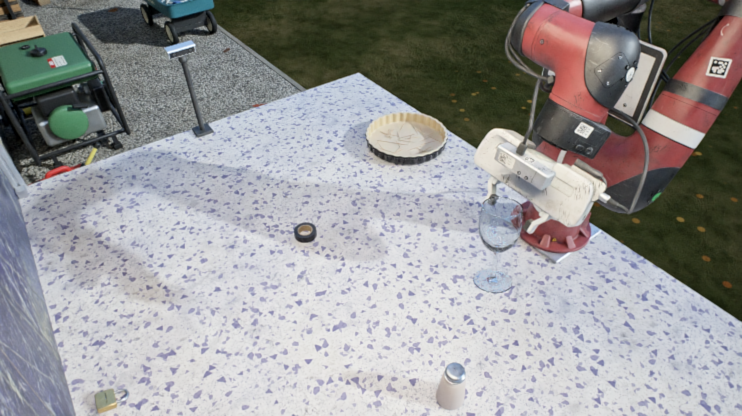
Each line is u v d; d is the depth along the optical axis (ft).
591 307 3.740
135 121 10.448
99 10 15.573
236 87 11.553
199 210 4.608
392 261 4.111
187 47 4.945
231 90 11.445
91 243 4.288
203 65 12.458
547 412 3.124
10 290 3.020
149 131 10.146
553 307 3.744
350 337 3.557
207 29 14.254
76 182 4.941
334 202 4.682
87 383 3.288
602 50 2.131
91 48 8.666
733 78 2.713
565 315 3.687
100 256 4.170
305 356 3.442
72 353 3.462
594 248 4.207
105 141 9.880
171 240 4.311
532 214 4.213
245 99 11.119
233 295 3.850
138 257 4.160
